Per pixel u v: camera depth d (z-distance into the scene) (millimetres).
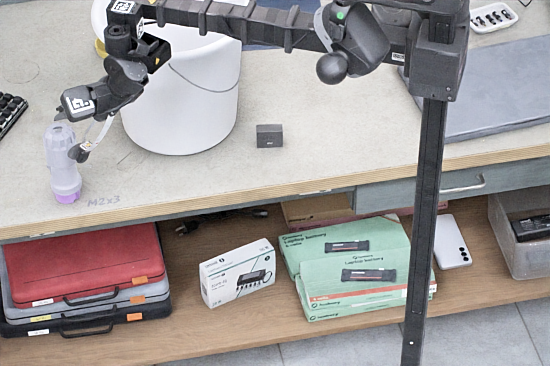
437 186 2295
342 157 2638
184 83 2495
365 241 3161
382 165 2620
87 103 2287
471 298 3065
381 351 3268
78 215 2533
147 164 2631
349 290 3015
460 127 2658
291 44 2213
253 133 2692
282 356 3261
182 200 2559
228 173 2609
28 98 2780
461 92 2735
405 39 2165
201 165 2627
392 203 2730
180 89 2505
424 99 2176
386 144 2663
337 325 3014
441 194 2742
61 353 2965
